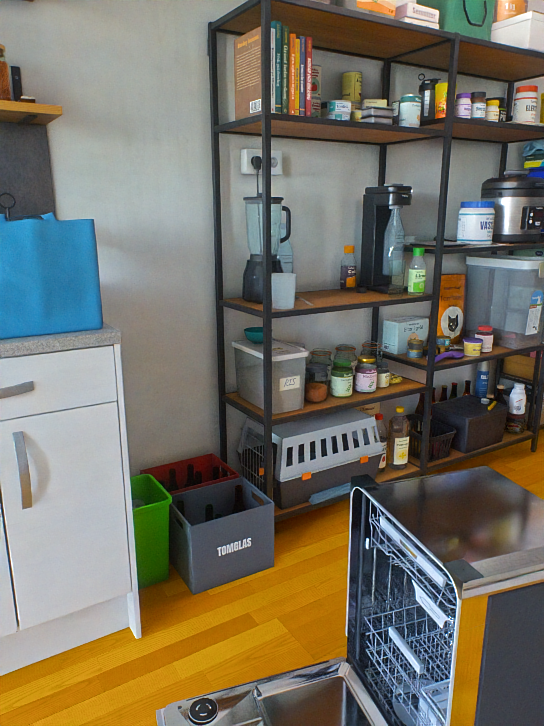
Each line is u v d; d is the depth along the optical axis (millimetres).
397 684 1277
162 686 1482
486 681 1029
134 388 2108
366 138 2254
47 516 1421
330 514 2318
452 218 2779
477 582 981
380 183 2458
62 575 1477
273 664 1553
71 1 1727
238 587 1869
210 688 1475
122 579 1572
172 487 2240
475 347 2537
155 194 1989
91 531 1492
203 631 1674
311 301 2128
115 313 2008
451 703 1011
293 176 2262
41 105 1543
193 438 2287
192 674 1520
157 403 2170
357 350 2645
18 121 1689
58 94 1763
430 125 2265
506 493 1257
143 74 1880
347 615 1409
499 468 2734
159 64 1900
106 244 1939
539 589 1015
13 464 1349
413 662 1189
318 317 2483
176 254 2078
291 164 2245
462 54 2272
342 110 1978
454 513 1173
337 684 1362
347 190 2414
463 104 2206
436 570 1075
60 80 1757
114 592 1568
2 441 1324
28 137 1737
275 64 1777
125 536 1548
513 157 2911
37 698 1447
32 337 1331
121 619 1671
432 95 2304
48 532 1431
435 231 2739
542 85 2905
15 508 1374
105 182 1893
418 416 2783
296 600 1807
